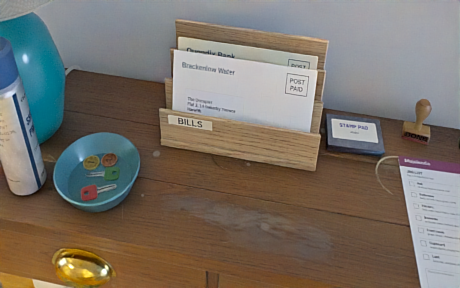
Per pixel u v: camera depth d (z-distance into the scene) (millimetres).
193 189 666
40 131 696
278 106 684
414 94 786
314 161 688
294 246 605
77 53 871
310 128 702
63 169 661
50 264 697
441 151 732
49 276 715
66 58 882
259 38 718
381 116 821
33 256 694
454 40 723
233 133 688
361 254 600
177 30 738
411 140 745
